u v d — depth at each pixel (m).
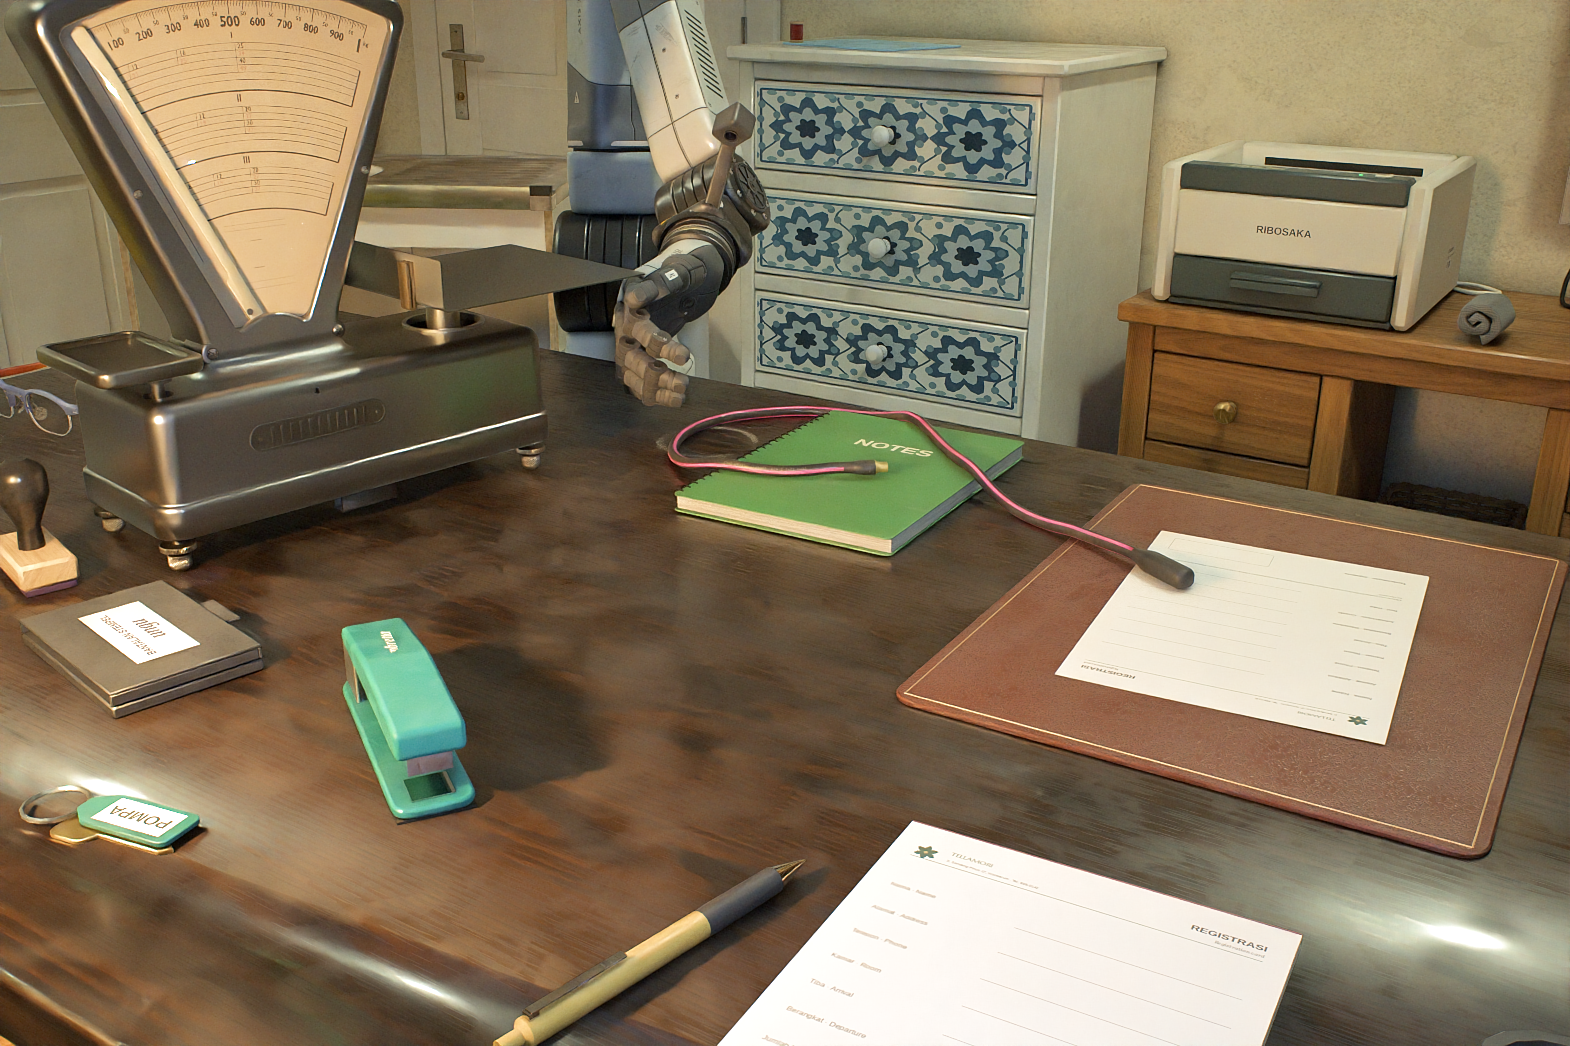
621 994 0.495
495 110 3.227
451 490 0.953
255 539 0.872
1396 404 2.394
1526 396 1.915
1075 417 2.438
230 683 0.702
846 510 0.890
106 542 0.866
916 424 1.041
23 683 0.700
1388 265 1.965
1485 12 2.163
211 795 0.609
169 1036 0.474
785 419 1.101
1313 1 2.284
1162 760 0.634
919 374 2.395
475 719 0.670
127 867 0.561
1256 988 0.490
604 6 1.344
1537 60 2.145
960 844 0.568
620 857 0.569
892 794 0.613
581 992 0.481
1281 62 2.335
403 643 0.650
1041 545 0.871
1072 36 2.503
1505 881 0.558
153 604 0.753
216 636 0.718
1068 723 0.664
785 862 0.567
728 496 0.911
